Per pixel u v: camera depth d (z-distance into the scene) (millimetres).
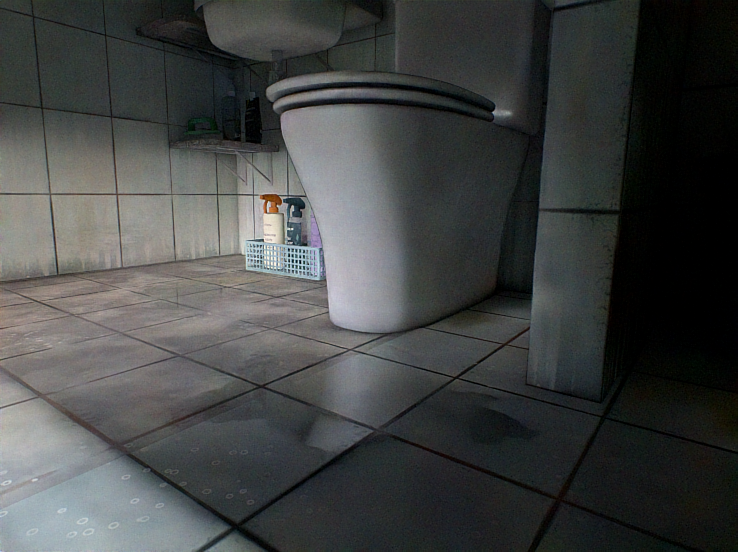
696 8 1007
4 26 1300
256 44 1370
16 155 1355
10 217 1360
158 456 486
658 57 686
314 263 1450
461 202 956
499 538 377
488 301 1200
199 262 1792
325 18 1293
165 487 436
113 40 1529
